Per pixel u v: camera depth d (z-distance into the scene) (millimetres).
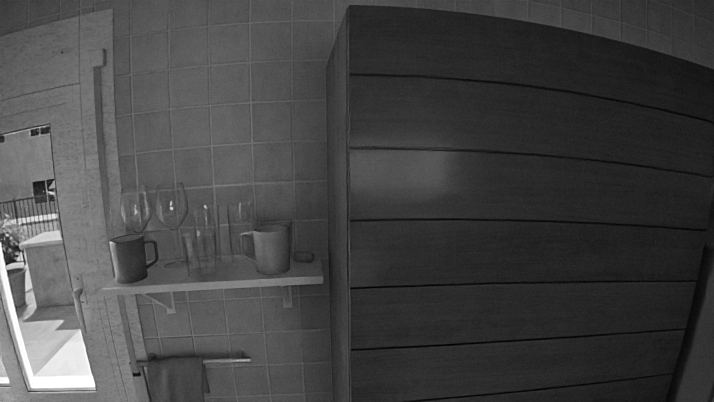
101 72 934
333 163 838
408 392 692
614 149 583
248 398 1343
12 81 893
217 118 1035
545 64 528
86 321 1191
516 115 552
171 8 906
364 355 659
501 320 665
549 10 1010
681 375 778
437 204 587
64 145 999
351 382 673
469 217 599
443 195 584
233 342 1268
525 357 696
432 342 665
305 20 969
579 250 638
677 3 1012
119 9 883
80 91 946
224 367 1295
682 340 775
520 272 639
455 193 584
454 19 495
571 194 603
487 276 636
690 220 642
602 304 679
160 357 1256
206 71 984
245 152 1077
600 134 573
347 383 727
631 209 622
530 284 649
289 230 1005
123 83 961
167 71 969
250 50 981
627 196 613
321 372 1339
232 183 1103
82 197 1050
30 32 852
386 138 547
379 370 671
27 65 886
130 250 943
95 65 904
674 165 602
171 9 907
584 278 657
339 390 967
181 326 1229
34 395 1255
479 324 663
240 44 970
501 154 571
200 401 1263
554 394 733
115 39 914
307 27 975
